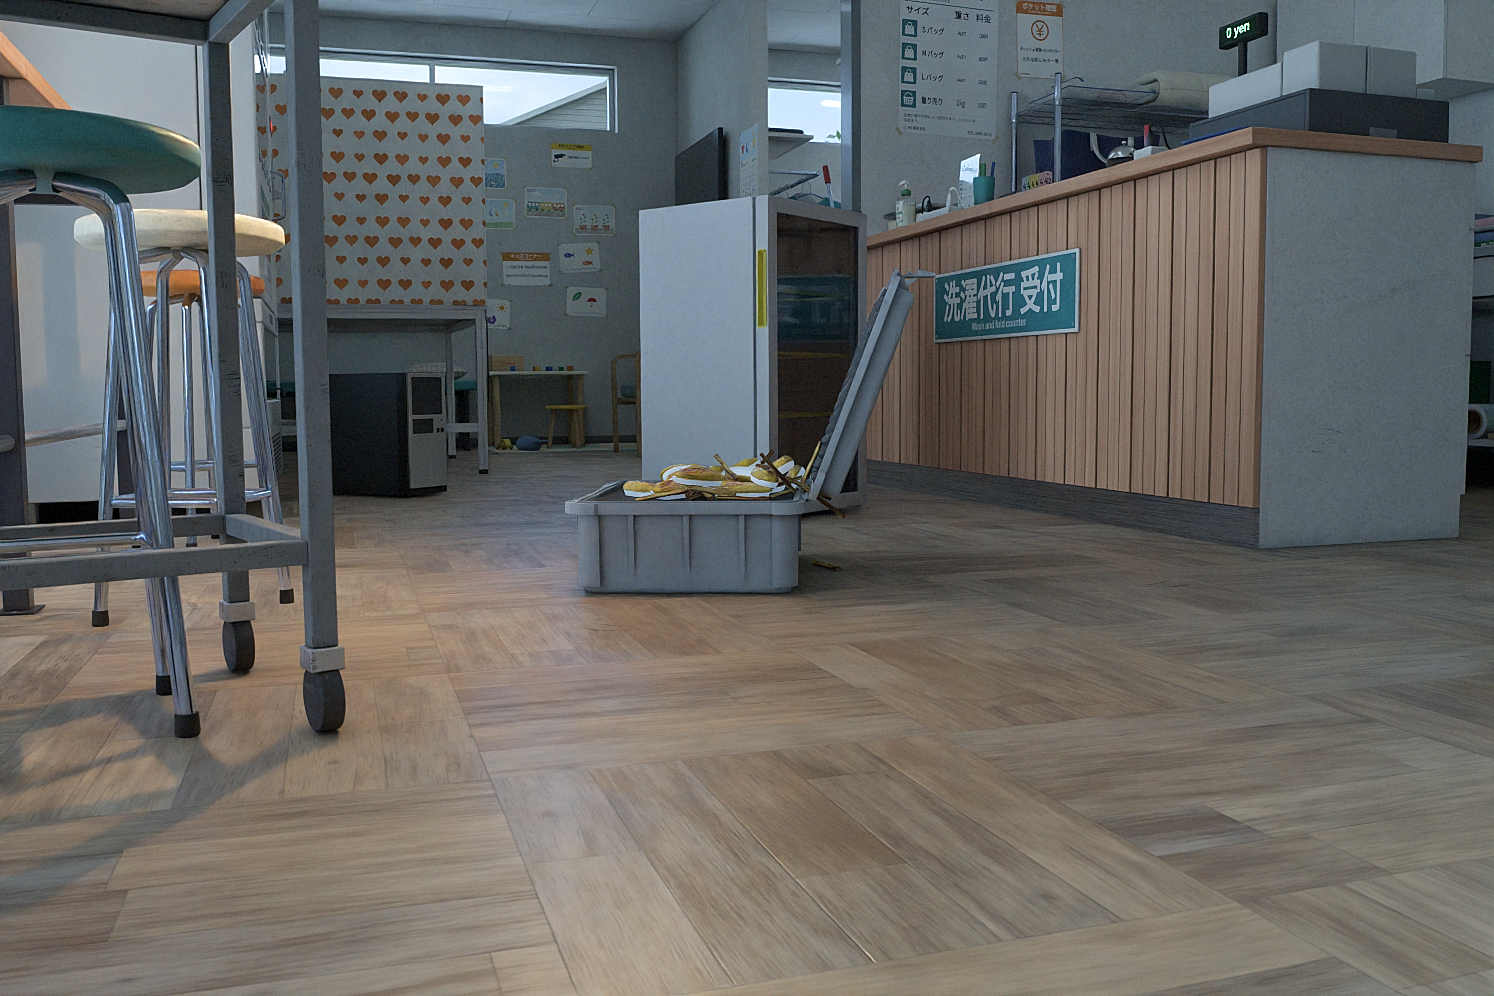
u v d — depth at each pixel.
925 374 4.199
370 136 5.096
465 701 1.438
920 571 2.430
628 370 8.172
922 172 4.805
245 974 0.760
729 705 1.412
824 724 1.329
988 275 3.748
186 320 2.771
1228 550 2.698
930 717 1.353
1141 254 3.053
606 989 0.741
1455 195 2.814
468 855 0.959
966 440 3.941
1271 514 2.722
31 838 0.993
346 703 1.430
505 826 1.023
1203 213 2.823
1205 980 0.743
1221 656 1.641
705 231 3.369
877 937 0.810
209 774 1.163
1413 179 2.772
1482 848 0.946
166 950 0.792
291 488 4.653
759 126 6.762
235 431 1.565
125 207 1.258
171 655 1.282
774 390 3.299
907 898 0.872
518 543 2.924
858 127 4.706
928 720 1.341
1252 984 0.737
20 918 0.839
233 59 3.355
